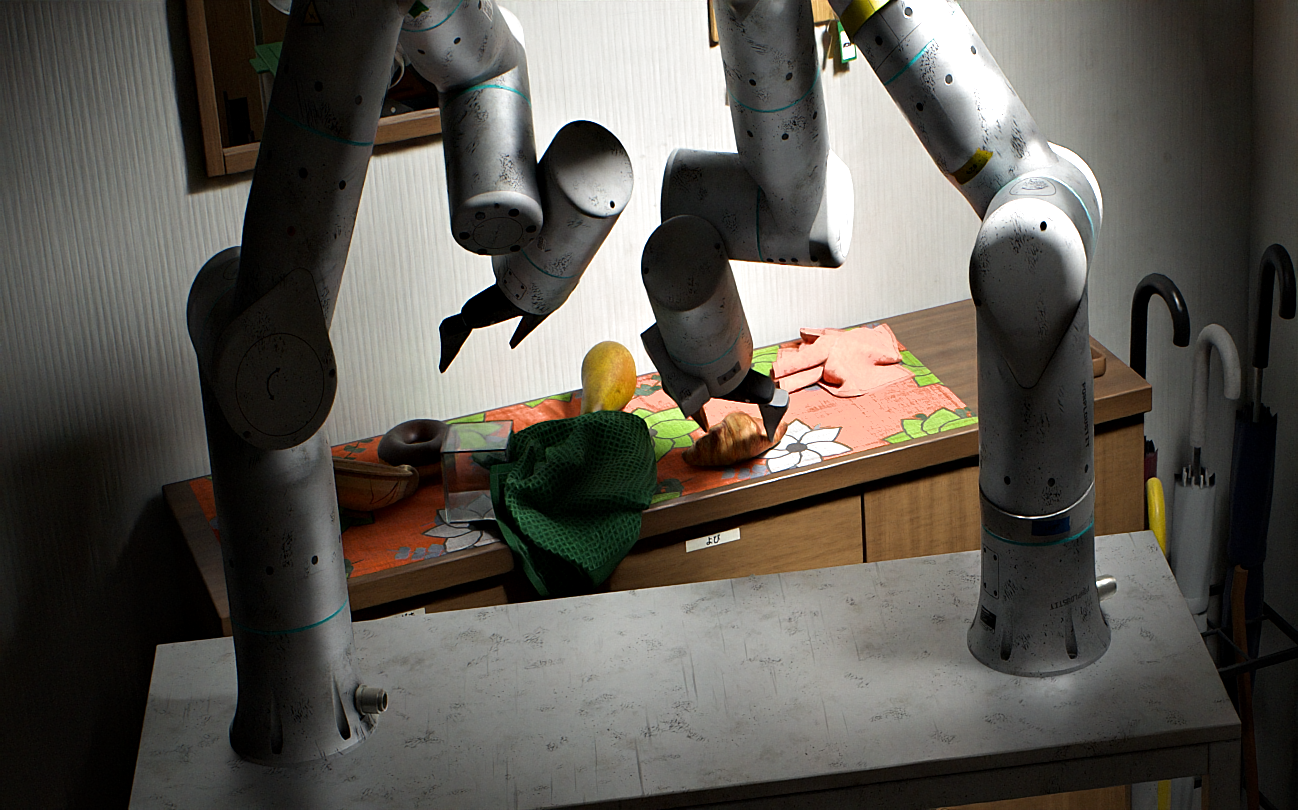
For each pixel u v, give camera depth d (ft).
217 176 11.271
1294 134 12.760
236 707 9.953
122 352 11.365
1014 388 9.707
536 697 10.104
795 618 10.495
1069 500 9.882
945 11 9.585
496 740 9.870
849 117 12.279
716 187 10.536
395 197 11.593
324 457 9.572
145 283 11.305
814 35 9.985
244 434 9.165
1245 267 13.362
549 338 12.079
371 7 8.841
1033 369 9.645
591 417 11.538
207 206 11.297
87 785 11.946
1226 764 9.784
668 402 12.000
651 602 10.653
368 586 10.810
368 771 9.740
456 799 9.562
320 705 9.784
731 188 10.525
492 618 10.609
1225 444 13.669
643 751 9.761
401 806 9.542
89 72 10.934
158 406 11.501
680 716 9.945
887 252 12.580
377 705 9.887
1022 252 9.469
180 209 11.258
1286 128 12.816
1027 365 9.637
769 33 9.771
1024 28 12.466
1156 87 12.834
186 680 10.331
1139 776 9.762
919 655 10.220
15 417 11.284
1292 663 13.686
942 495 11.737
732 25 9.776
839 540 11.615
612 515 11.083
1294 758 13.844
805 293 12.489
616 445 11.354
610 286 12.108
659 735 9.845
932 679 10.073
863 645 10.301
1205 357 12.851
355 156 9.000
